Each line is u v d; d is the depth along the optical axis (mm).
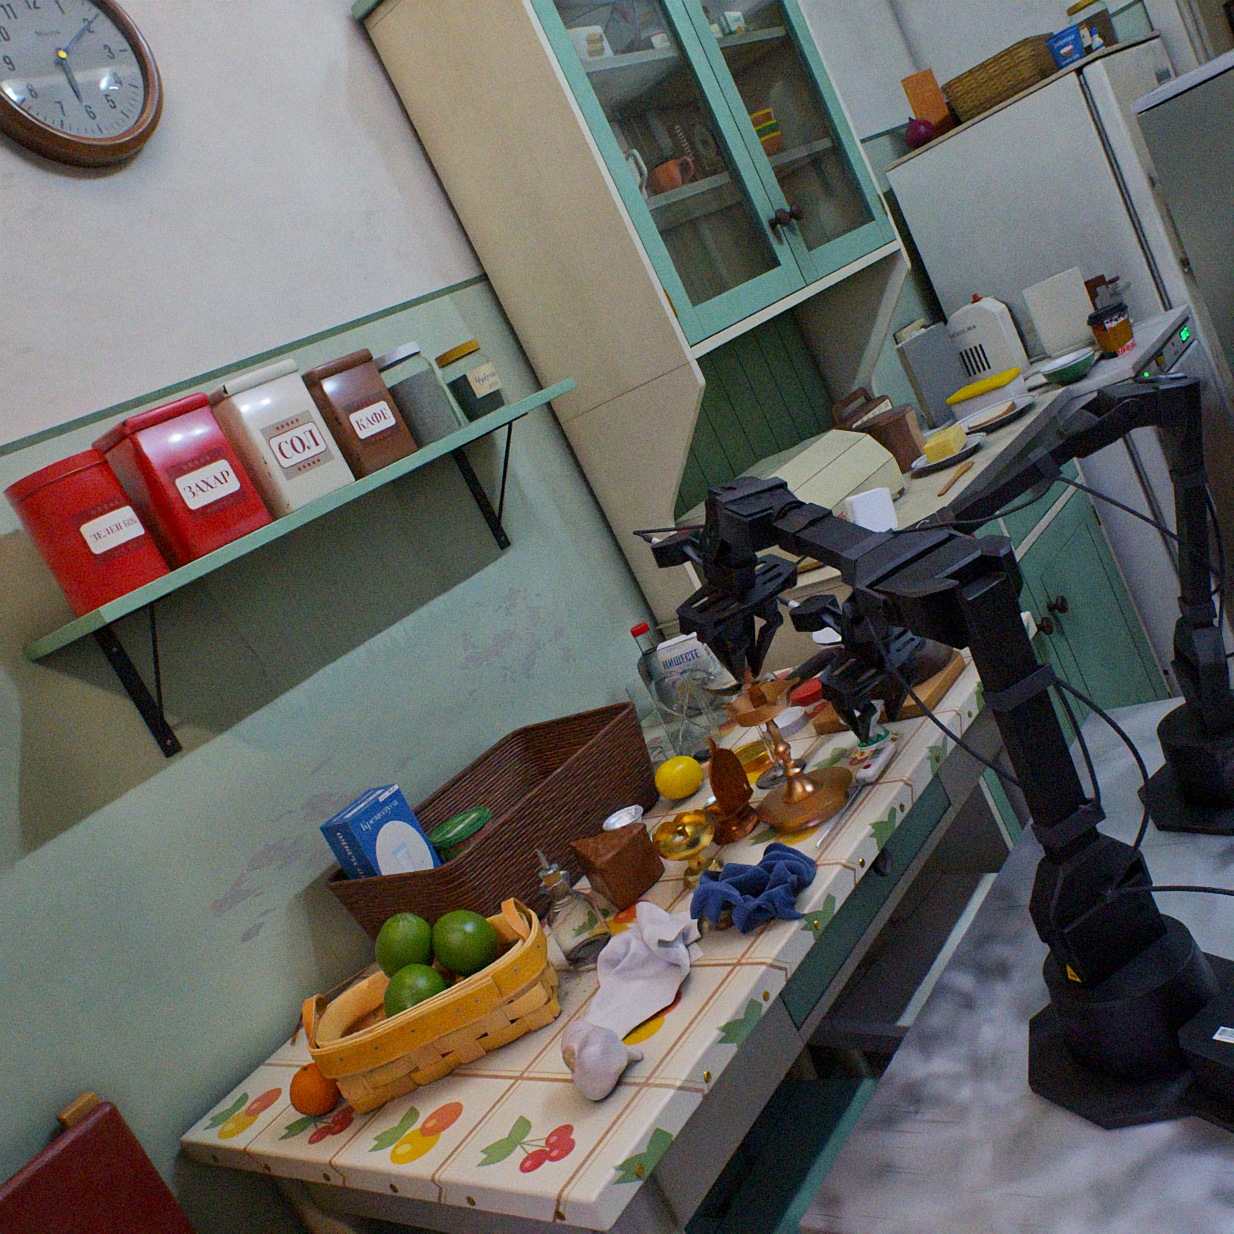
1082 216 2791
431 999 1157
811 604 1431
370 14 1904
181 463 1388
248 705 1542
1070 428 1241
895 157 3207
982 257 2955
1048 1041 1075
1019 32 3244
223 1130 1319
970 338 2740
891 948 1640
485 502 1902
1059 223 2825
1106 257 2800
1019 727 944
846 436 2173
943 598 927
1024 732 947
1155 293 2776
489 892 1389
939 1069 1123
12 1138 1250
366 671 1681
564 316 1947
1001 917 1305
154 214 1594
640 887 1376
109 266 1532
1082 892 982
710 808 1443
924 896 1725
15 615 1361
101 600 1298
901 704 1452
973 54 3330
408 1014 1153
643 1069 1041
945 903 1682
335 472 1538
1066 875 974
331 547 1681
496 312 2013
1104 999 975
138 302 1550
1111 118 2673
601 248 1854
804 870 1205
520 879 1428
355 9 1897
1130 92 2748
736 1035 1060
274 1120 1283
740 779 1422
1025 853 1403
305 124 1807
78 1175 1231
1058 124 2736
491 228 1952
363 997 1276
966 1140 1023
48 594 1392
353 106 1882
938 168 2922
